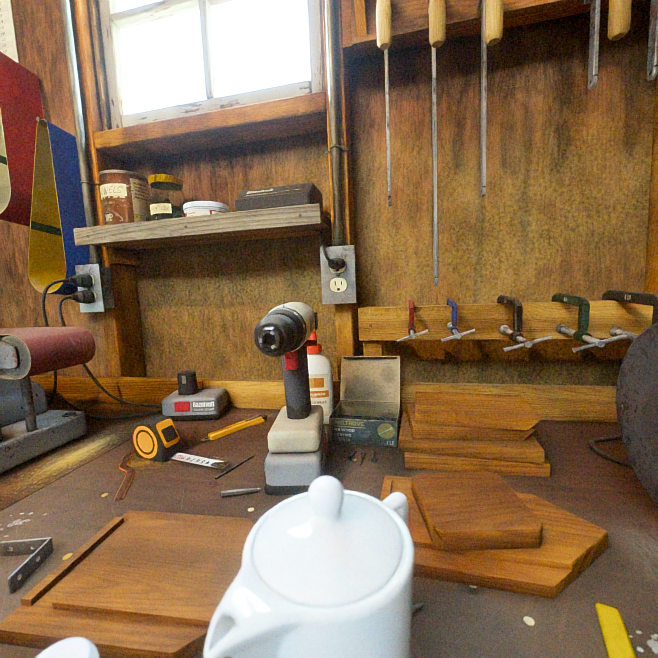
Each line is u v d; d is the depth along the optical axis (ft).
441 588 0.949
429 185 2.390
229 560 1.003
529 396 2.067
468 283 2.408
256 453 1.798
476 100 2.264
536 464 1.467
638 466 1.100
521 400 1.721
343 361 2.208
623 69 2.070
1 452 1.653
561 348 2.324
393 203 2.458
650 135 2.078
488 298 2.390
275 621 0.445
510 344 2.393
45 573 1.062
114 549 1.067
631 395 1.128
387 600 0.473
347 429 1.856
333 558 0.511
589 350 2.288
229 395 2.531
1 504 1.439
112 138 2.580
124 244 2.623
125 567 0.994
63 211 2.612
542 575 0.928
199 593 0.896
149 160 2.854
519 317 1.687
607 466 1.528
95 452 1.893
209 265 2.843
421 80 2.324
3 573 1.069
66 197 2.653
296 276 2.686
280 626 0.444
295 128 2.440
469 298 2.418
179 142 2.581
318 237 2.610
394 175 2.435
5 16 2.992
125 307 2.890
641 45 2.037
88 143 2.636
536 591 0.908
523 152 2.239
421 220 2.429
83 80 2.582
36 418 2.015
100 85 2.652
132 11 2.584
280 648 0.470
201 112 2.555
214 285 2.855
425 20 1.962
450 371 2.507
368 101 2.416
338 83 2.175
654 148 2.058
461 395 1.839
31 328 1.872
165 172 2.834
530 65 2.174
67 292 2.699
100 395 2.803
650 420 1.042
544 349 2.349
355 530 0.559
